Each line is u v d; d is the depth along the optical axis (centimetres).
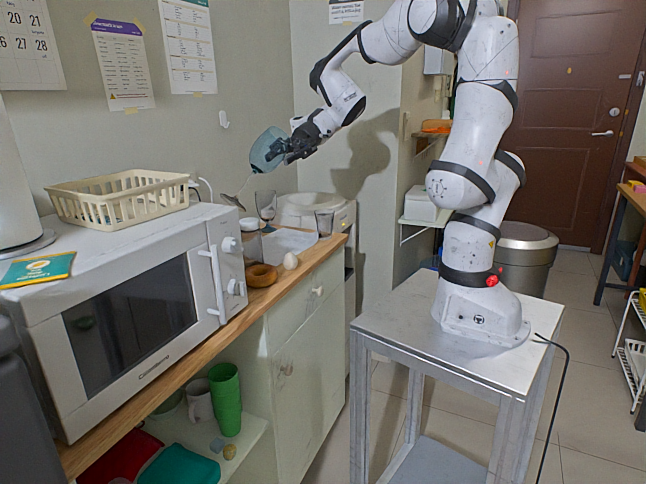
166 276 69.9
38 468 33.1
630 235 317.7
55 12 84.2
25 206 61.2
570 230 334.8
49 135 86.4
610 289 274.2
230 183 145.3
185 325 76.0
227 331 85.1
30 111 82.4
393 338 85.9
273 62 159.8
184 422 111.2
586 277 292.3
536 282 190.9
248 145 152.1
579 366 199.4
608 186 312.6
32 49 80.9
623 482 140.5
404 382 191.3
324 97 109.3
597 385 186.4
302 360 123.1
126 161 104.7
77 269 54.9
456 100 77.3
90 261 57.5
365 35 91.9
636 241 317.3
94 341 58.7
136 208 72.0
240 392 112.4
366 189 177.9
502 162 79.1
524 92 315.2
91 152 95.6
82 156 93.7
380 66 157.2
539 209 340.0
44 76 83.6
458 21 70.6
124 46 99.6
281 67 165.5
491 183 76.5
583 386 186.0
